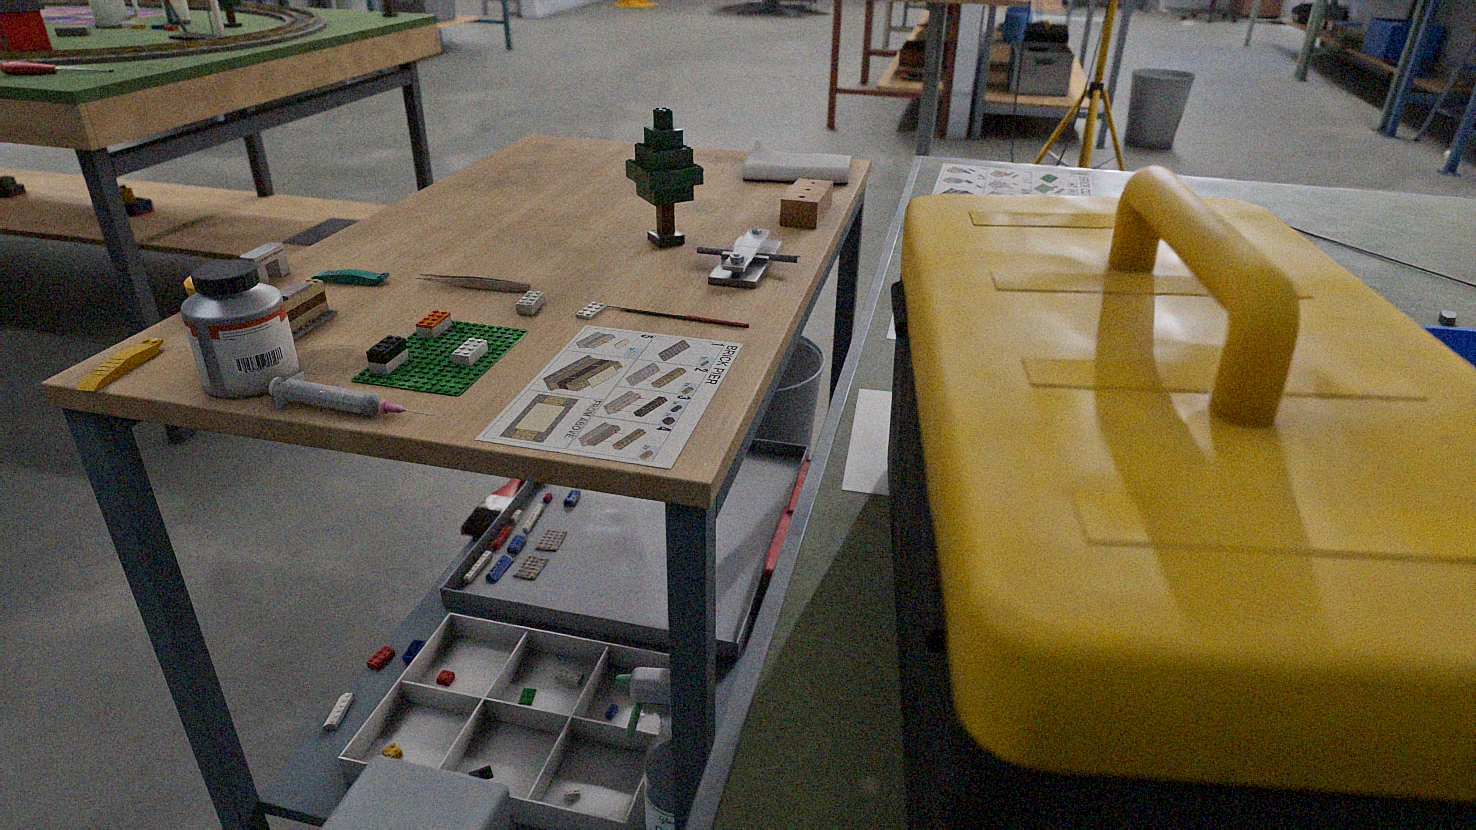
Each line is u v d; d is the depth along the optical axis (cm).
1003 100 494.4
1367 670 22.4
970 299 42.3
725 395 74.1
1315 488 28.8
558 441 67.4
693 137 492.7
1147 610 24.0
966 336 38.8
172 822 130.0
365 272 93.5
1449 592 24.5
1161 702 23.3
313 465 209.9
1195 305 41.5
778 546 131.8
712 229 110.1
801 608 52.3
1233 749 23.8
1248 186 131.0
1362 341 38.0
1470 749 23.1
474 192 121.5
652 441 67.6
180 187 327.3
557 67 674.2
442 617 126.6
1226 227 35.0
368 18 273.5
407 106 291.2
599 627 123.6
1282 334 30.5
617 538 142.0
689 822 40.2
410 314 86.8
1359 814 24.5
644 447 66.9
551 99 573.1
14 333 267.2
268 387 72.7
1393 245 109.6
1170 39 869.8
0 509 193.2
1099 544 26.4
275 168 424.8
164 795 133.7
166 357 78.1
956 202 55.5
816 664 48.5
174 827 129.3
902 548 48.2
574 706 112.8
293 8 276.3
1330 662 22.5
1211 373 35.5
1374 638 23.0
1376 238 111.7
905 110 563.9
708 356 80.1
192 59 206.3
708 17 952.1
